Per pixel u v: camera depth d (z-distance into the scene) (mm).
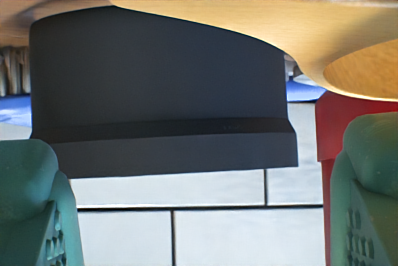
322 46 152
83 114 385
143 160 374
